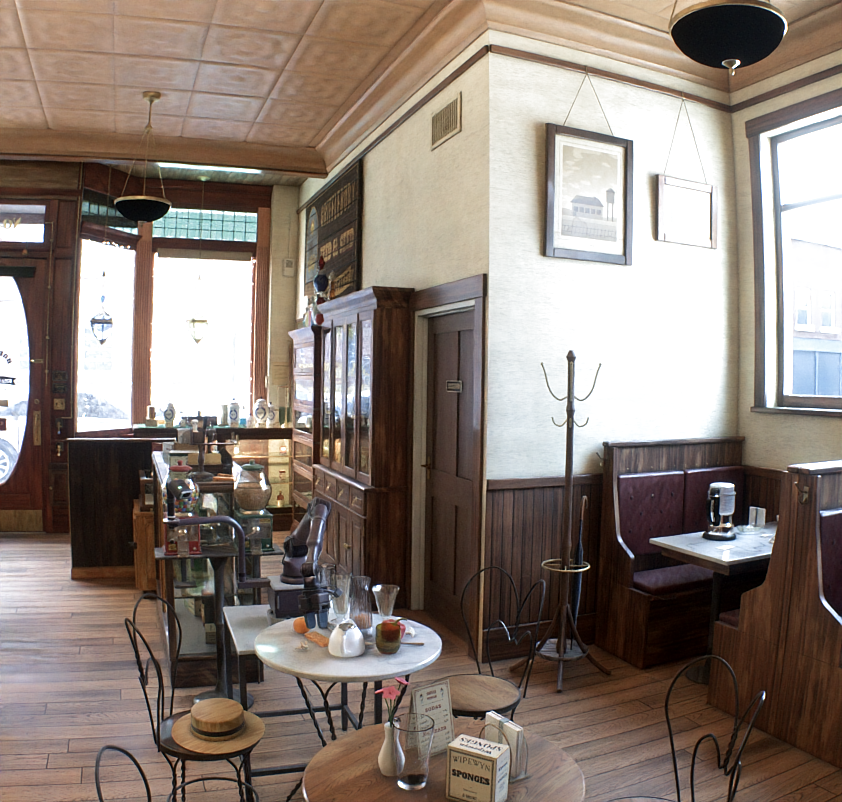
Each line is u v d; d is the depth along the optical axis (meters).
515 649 4.117
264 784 2.658
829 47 3.888
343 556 5.452
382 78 5.230
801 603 2.892
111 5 3.932
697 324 4.613
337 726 3.217
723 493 3.813
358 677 2.056
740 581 4.134
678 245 4.550
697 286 4.612
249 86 5.374
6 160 6.638
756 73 4.456
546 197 4.128
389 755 1.485
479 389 4.094
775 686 2.981
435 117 4.723
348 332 5.592
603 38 4.271
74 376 6.965
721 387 4.699
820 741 2.708
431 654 2.243
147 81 5.174
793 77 4.204
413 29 4.462
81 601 4.823
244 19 4.263
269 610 2.850
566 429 3.867
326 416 6.283
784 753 2.793
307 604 2.317
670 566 4.466
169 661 3.593
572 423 3.849
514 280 4.100
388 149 5.601
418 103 4.966
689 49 2.476
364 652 2.249
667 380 4.520
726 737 3.002
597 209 4.277
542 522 4.185
